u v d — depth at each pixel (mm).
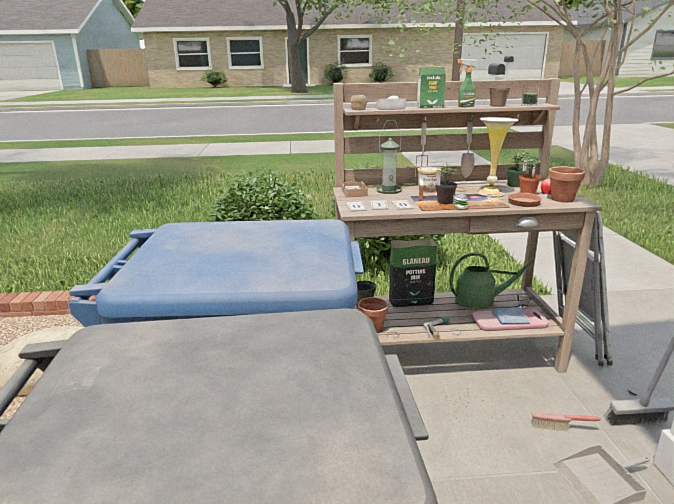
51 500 667
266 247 1509
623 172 6647
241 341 1022
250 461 722
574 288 2472
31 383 2330
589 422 2301
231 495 674
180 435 774
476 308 2821
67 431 786
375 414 823
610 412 2271
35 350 1045
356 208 2312
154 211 5472
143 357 974
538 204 2334
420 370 2695
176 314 1266
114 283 1318
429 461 2100
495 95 2505
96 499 669
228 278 1318
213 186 6368
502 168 2751
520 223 2314
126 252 1623
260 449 743
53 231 4817
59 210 5495
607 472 2026
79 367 951
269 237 1590
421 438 820
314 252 1465
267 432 776
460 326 2639
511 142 2702
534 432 2247
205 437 769
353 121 2603
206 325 1094
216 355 976
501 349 2869
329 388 875
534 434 2236
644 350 2834
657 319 3151
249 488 683
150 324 1115
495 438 2217
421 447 2175
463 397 2481
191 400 851
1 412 916
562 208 2292
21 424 819
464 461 2097
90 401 853
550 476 2016
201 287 1286
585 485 1966
